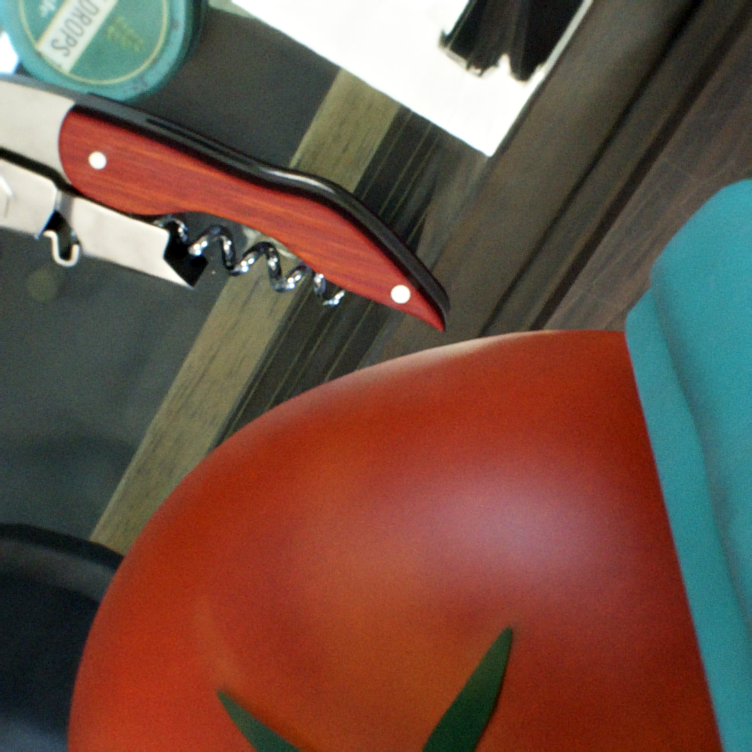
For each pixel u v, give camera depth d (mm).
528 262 306
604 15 280
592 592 77
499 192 299
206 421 635
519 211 300
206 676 85
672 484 65
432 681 79
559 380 87
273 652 83
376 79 557
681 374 69
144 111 261
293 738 83
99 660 93
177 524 92
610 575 77
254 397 1315
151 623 89
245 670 84
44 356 1323
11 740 263
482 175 304
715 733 75
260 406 1318
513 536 79
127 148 252
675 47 275
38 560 300
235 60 1176
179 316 1287
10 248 1278
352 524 83
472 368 91
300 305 1268
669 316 73
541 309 273
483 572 78
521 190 298
